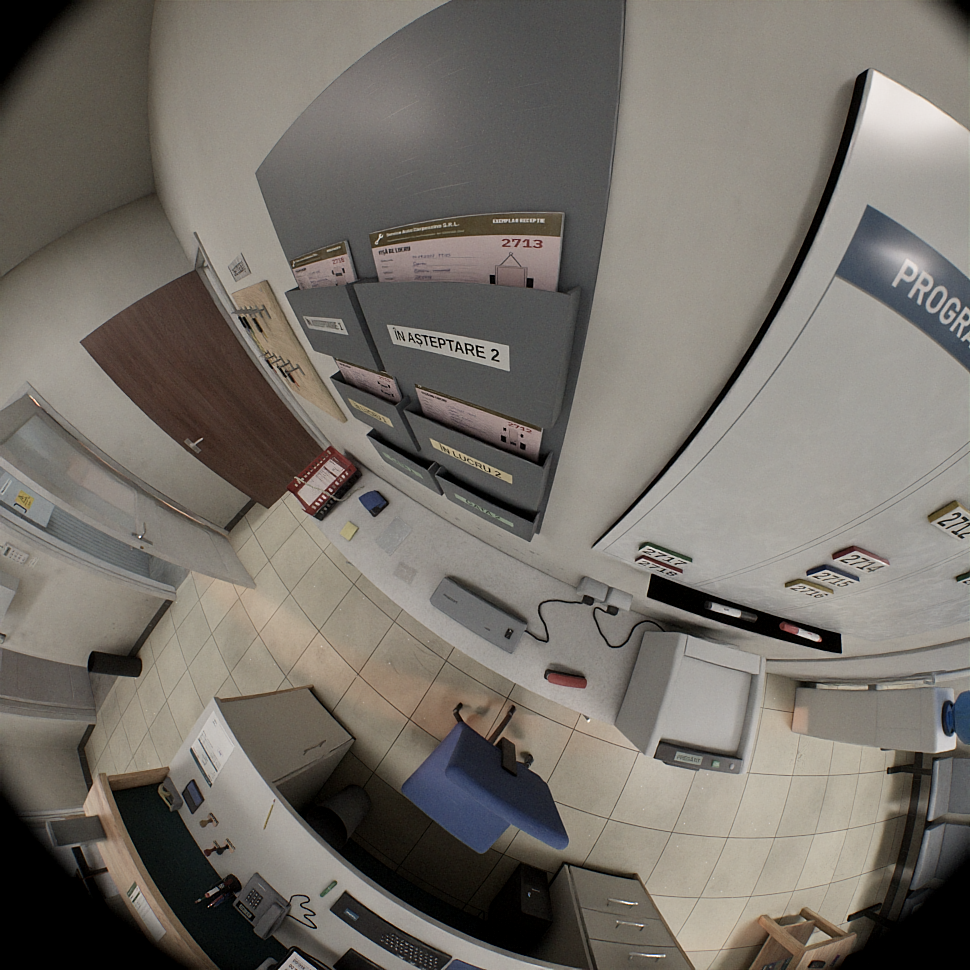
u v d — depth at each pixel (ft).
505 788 1.105
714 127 0.171
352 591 4.585
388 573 2.822
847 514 0.395
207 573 3.017
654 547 1.048
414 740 2.640
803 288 0.240
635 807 1.591
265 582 4.372
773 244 0.248
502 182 0.392
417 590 2.697
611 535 1.210
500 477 1.167
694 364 0.496
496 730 2.684
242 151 0.451
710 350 0.453
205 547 3.617
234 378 4.028
